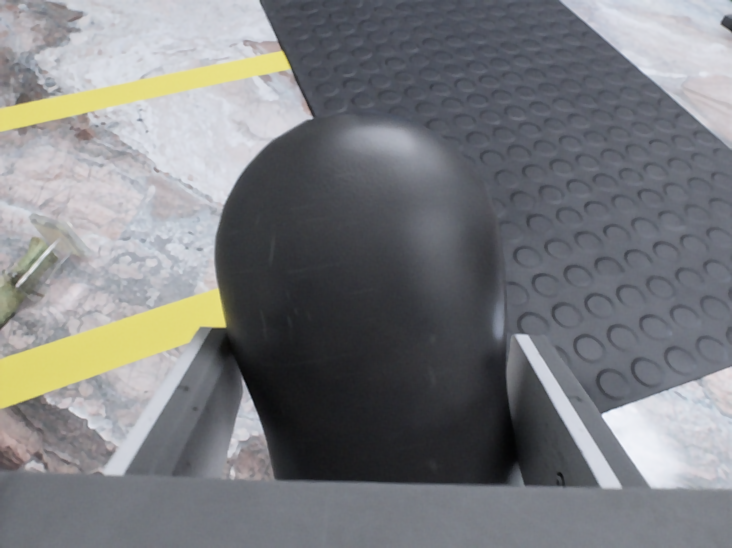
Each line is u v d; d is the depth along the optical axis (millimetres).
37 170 429
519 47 583
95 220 400
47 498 61
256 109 494
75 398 313
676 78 570
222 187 428
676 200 443
